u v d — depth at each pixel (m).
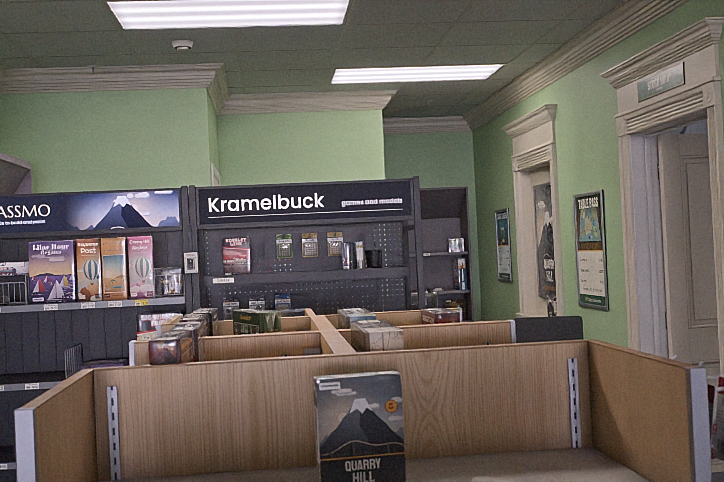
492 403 1.651
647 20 4.864
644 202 5.219
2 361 4.505
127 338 4.562
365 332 1.755
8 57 5.554
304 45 5.607
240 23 5.017
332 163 7.385
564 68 6.207
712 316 5.239
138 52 5.588
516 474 1.489
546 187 7.060
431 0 4.716
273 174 7.339
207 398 1.604
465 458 1.616
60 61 5.729
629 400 1.486
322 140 7.380
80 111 6.031
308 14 4.895
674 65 4.572
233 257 4.500
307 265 4.652
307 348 2.105
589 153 5.883
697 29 4.204
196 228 4.192
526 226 7.504
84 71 5.938
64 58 5.652
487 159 8.586
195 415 1.601
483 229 8.875
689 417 1.267
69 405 1.397
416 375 1.639
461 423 1.645
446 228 9.093
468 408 1.647
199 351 1.884
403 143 9.089
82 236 4.550
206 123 6.107
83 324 4.544
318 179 7.372
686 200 5.229
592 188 5.859
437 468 1.554
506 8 4.948
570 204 6.297
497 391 1.652
